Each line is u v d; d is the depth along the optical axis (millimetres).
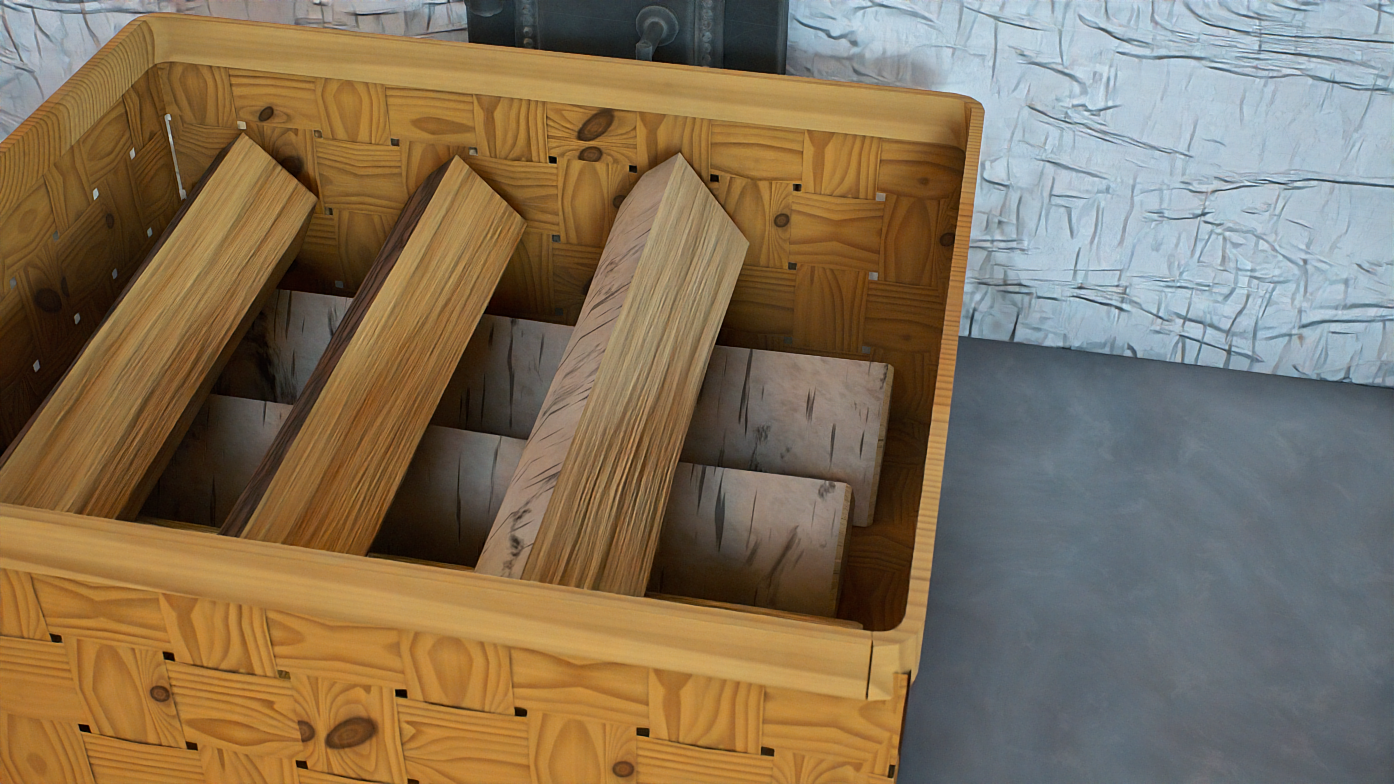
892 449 880
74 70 976
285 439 670
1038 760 722
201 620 554
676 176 790
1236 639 781
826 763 540
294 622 547
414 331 738
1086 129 878
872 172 809
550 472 639
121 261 841
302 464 657
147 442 703
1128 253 918
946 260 831
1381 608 798
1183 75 849
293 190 837
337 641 548
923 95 777
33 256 758
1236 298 922
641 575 653
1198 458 885
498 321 838
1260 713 745
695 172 829
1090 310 944
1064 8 840
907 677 511
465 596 520
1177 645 777
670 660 520
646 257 741
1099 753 725
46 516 539
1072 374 941
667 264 754
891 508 844
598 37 854
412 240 765
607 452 664
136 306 730
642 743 551
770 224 838
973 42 861
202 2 933
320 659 555
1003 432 899
